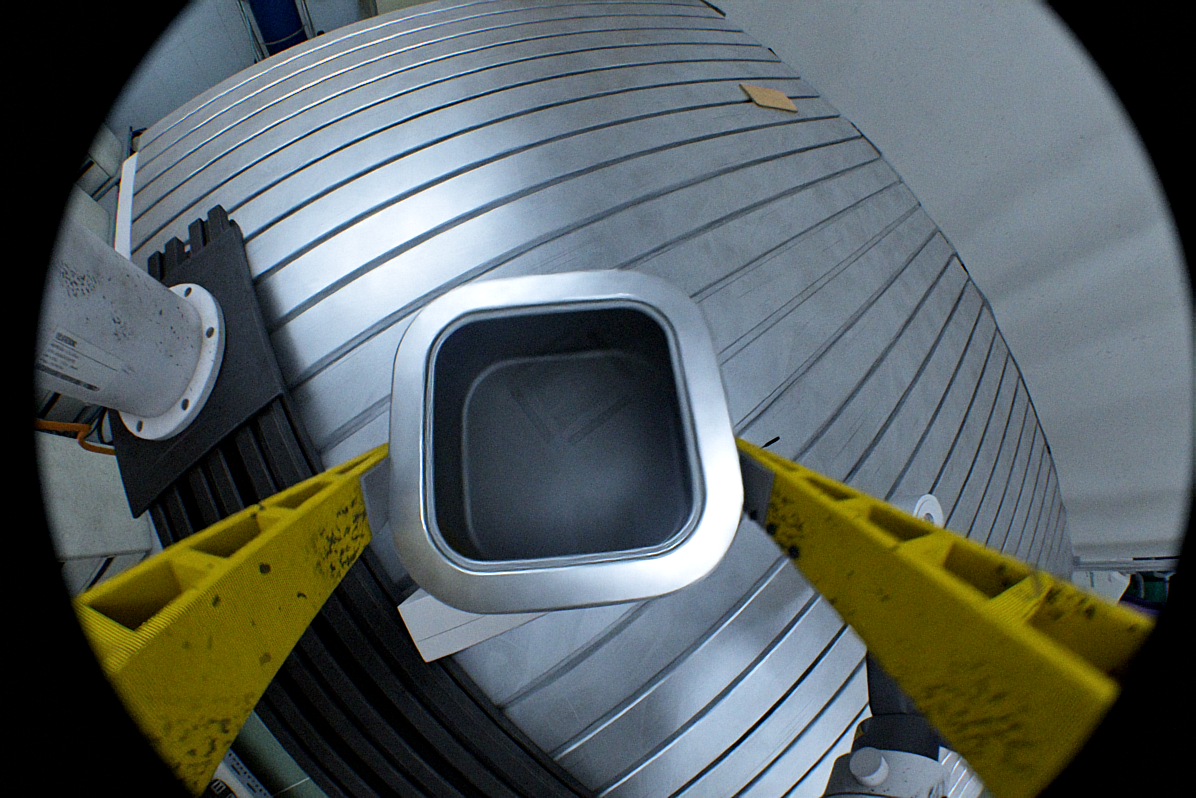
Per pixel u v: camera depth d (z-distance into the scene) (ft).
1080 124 0.745
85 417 1.762
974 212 1.554
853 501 0.186
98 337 0.279
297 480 0.613
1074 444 1.503
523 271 0.993
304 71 0.997
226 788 1.280
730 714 0.822
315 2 3.584
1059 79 0.703
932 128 1.470
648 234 1.127
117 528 1.496
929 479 1.211
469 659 0.723
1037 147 1.012
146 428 0.472
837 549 0.170
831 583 0.171
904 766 0.355
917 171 1.702
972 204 1.527
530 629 0.778
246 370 0.609
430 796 0.507
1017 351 1.690
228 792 1.262
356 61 1.054
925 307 1.475
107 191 2.205
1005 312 1.674
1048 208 1.140
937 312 1.503
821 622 0.954
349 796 0.445
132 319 0.350
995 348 1.655
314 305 0.857
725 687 0.873
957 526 1.209
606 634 0.846
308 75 0.983
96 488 1.395
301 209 0.865
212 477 0.566
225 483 0.558
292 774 2.027
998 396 1.544
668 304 0.296
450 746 0.550
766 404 1.126
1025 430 1.590
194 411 0.536
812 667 0.924
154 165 0.711
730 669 0.858
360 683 0.561
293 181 0.876
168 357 0.457
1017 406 1.608
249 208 0.815
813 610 0.958
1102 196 0.828
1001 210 1.408
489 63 1.196
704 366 0.281
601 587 0.228
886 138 1.747
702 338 0.288
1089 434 1.378
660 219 1.156
